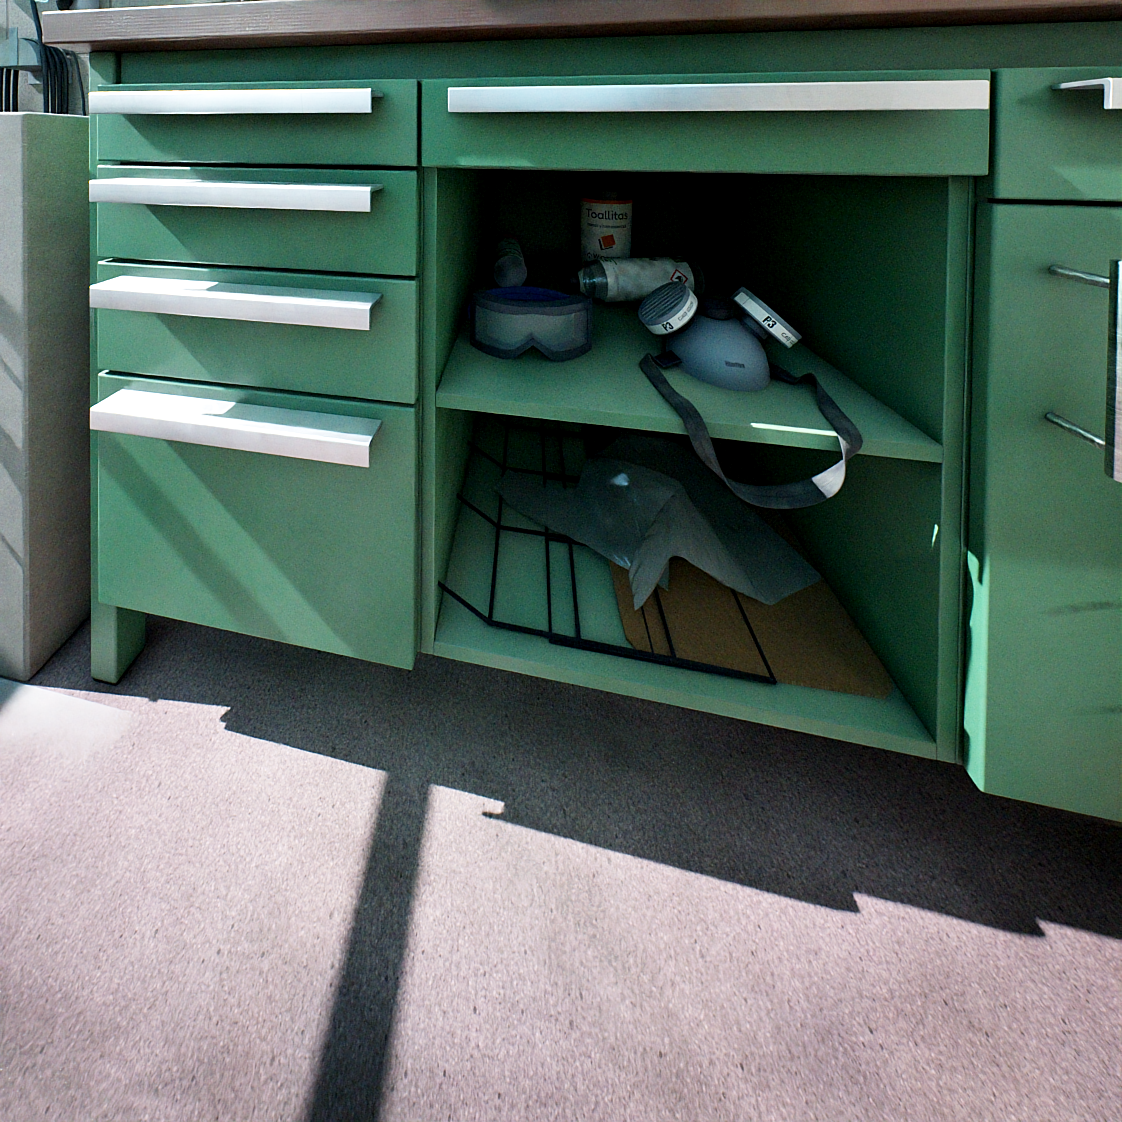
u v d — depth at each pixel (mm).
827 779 424
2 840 383
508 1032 302
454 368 466
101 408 424
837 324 471
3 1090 282
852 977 323
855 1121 275
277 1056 293
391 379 408
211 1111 276
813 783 421
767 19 345
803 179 532
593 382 440
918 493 371
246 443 396
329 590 421
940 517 351
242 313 395
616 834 389
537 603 459
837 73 343
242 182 418
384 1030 302
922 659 366
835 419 379
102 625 491
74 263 539
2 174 490
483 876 366
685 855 378
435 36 408
